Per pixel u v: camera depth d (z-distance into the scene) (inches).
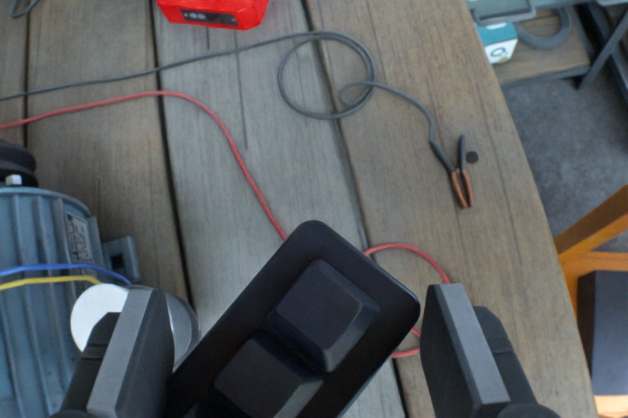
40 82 19.19
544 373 14.52
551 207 47.64
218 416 4.19
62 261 12.68
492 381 3.55
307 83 17.75
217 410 4.25
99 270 13.51
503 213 15.89
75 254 13.26
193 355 4.61
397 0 18.22
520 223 15.75
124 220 17.26
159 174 17.53
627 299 35.42
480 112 16.80
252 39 18.45
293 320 4.23
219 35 18.67
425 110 16.85
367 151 16.90
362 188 16.61
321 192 16.72
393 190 16.48
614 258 40.50
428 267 15.75
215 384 4.07
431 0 18.08
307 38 18.05
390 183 16.54
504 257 15.55
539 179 48.45
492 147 16.46
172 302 12.58
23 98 19.25
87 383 3.69
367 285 4.82
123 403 3.35
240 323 4.70
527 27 46.60
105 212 17.41
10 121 18.92
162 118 18.46
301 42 18.03
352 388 4.58
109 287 10.74
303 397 4.22
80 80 18.94
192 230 16.89
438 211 16.15
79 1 20.02
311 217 16.55
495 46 42.53
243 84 18.02
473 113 16.82
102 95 18.63
